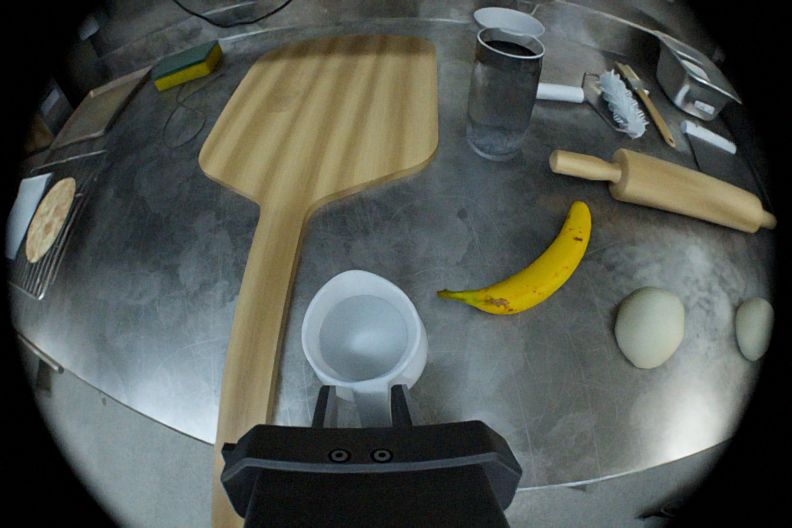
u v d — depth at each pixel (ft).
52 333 0.954
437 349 0.908
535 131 1.273
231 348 0.896
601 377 0.823
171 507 2.832
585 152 1.215
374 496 0.300
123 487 2.859
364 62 1.531
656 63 1.596
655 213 1.066
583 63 1.555
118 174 1.361
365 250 1.060
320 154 1.213
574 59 1.572
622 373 0.819
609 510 2.604
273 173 1.187
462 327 0.932
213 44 1.668
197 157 1.329
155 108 1.607
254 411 0.811
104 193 1.310
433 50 1.552
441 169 1.193
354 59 1.555
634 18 1.429
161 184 1.277
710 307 0.865
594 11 1.461
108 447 3.139
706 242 0.989
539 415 0.798
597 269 0.981
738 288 0.876
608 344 0.866
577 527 2.581
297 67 1.563
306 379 0.886
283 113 1.363
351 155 1.199
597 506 2.671
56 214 1.106
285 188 1.149
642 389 0.784
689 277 0.931
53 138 1.834
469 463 0.348
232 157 1.252
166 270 1.070
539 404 0.812
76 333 0.957
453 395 0.846
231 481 0.329
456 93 1.399
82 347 0.929
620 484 2.749
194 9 1.730
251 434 0.379
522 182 1.151
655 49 1.504
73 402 3.415
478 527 0.250
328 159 1.198
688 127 1.228
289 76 1.522
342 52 1.606
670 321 0.720
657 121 1.283
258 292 0.974
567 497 2.811
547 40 1.674
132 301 1.018
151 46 1.885
